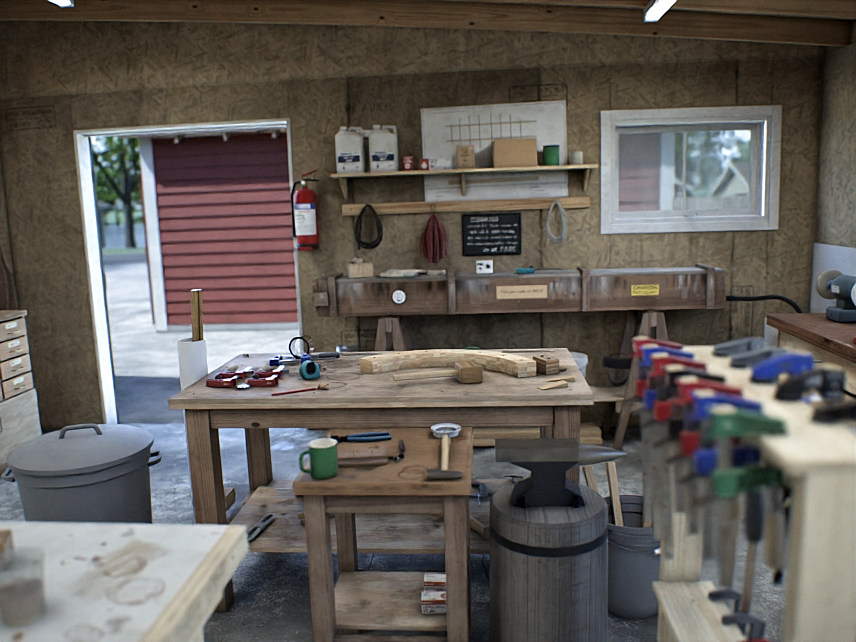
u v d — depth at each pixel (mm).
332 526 2882
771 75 4424
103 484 2525
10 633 1246
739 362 1454
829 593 965
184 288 9260
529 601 2128
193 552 1541
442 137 4650
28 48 4767
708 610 1605
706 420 1138
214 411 2644
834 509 945
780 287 4635
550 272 4424
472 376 2671
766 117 4471
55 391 5164
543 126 4587
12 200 4952
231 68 4684
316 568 2107
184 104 4747
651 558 2575
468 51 4549
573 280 4339
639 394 1603
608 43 4473
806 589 967
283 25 4612
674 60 4458
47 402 5184
